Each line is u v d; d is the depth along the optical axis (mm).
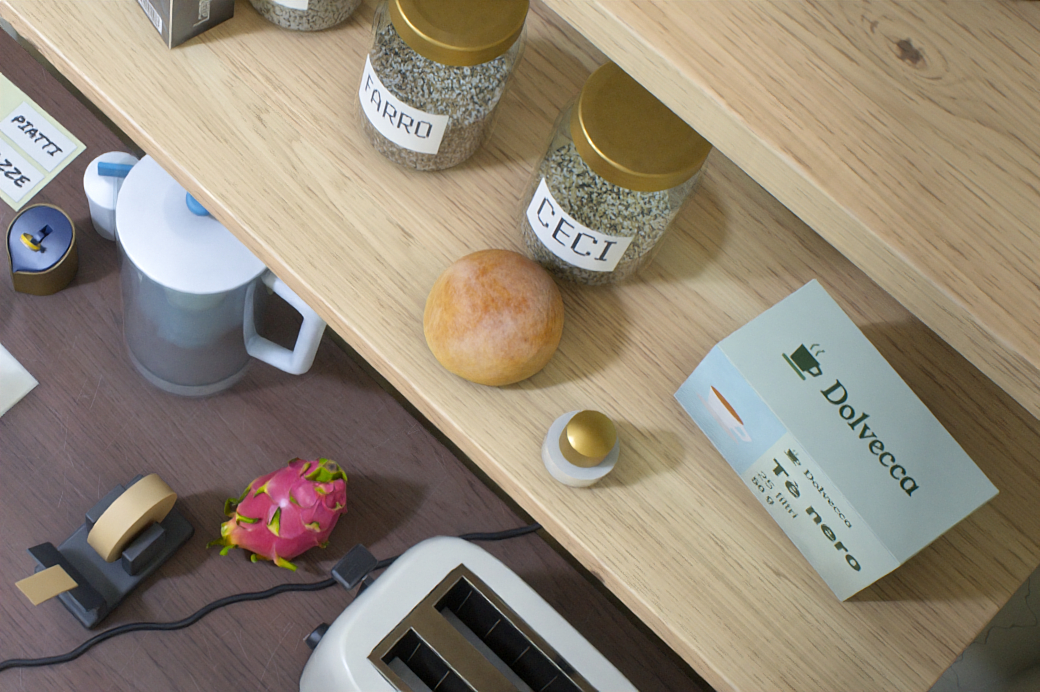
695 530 909
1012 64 574
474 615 1337
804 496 872
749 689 879
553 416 930
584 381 938
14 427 1532
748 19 578
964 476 844
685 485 918
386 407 1547
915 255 548
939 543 910
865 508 837
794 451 857
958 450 849
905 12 581
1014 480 924
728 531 909
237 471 1522
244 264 1318
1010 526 914
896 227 551
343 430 1538
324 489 1419
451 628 1282
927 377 944
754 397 862
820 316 873
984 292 544
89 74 999
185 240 1318
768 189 577
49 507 1506
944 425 934
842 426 852
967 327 547
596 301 955
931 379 943
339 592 1485
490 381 918
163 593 1481
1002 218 553
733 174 986
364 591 1315
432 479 1524
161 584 1484
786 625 892
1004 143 563
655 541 906
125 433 1532
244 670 1459
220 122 990
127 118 990
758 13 579
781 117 565
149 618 1473
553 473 910
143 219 1328
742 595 897
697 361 944
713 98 568
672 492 916
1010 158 561
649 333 949
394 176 980
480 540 1505
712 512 913
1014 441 932
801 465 858
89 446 1527
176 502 1510
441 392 934
